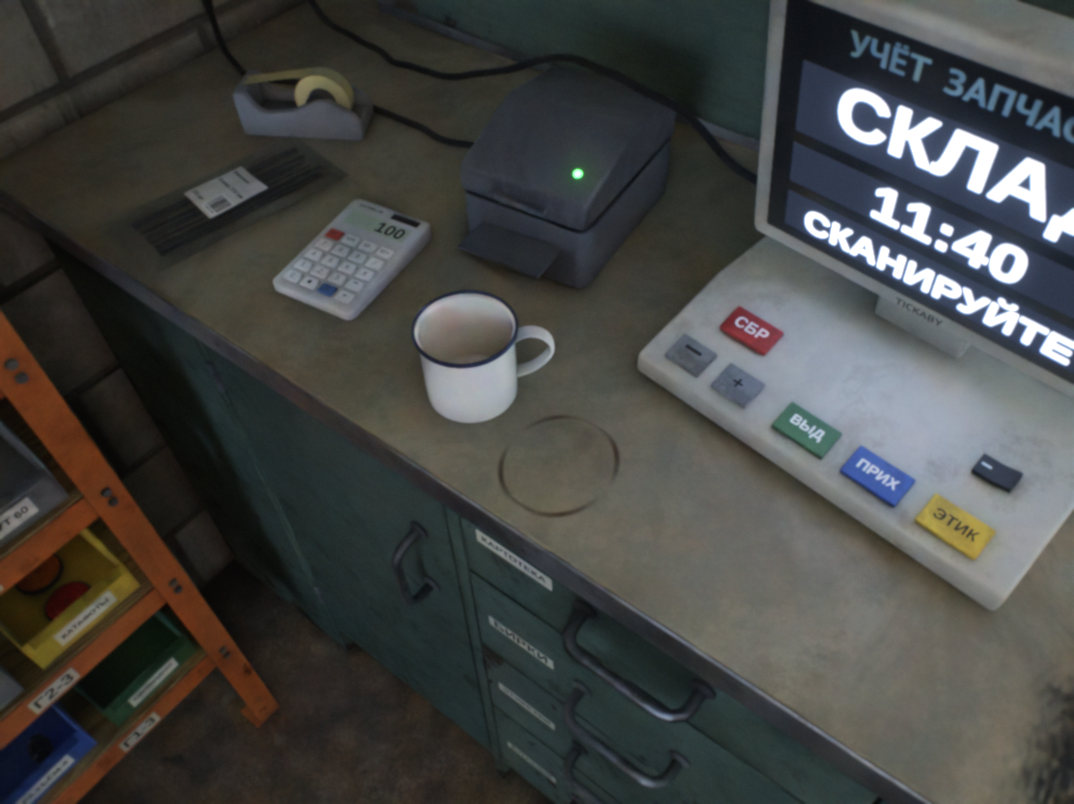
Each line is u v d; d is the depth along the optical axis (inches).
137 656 51.17
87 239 35.90
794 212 27.80
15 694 40.93
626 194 32.48
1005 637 23.61
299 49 45.82
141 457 56.03
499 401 28.53
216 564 67.37
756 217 29.57
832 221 26.79
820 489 26.44
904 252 25.45
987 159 21.15
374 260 33.44
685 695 29.32
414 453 28.23
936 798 21.00
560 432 28.64
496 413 28.88
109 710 47.26
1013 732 21.97
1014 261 22.73
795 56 23.30
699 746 31.52
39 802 46.24
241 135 40.64
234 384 38.97
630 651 29.88
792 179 26.77
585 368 30.46
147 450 55.95
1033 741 21.81
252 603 66.50
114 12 41.19
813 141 25.02
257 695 58.02
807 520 26.19
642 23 38.42
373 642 55.86
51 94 40.73
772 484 27.07
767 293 29.86
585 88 33.14
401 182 37.90
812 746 22.83
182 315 33.07
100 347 49.31
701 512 26.47
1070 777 21.21
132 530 41.29
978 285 24.24
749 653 23.51
